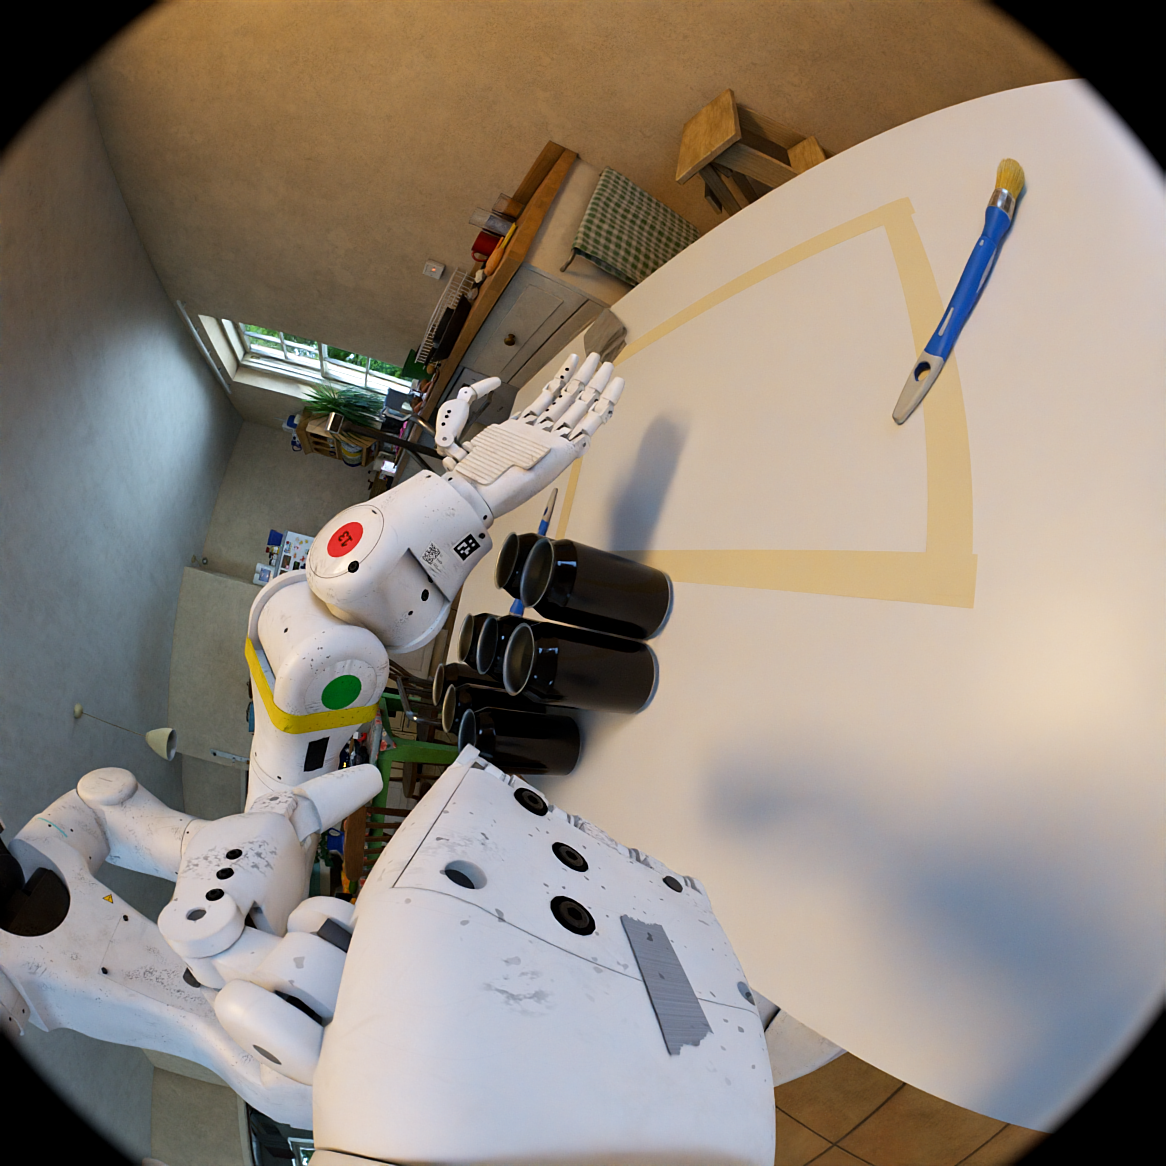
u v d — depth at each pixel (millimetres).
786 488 280
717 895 238
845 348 243
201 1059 92
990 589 145
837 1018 126
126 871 1674
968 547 159
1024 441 129
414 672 3863
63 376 798
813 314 272
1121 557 78
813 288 272
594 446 569
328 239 1244
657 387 462
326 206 1042
